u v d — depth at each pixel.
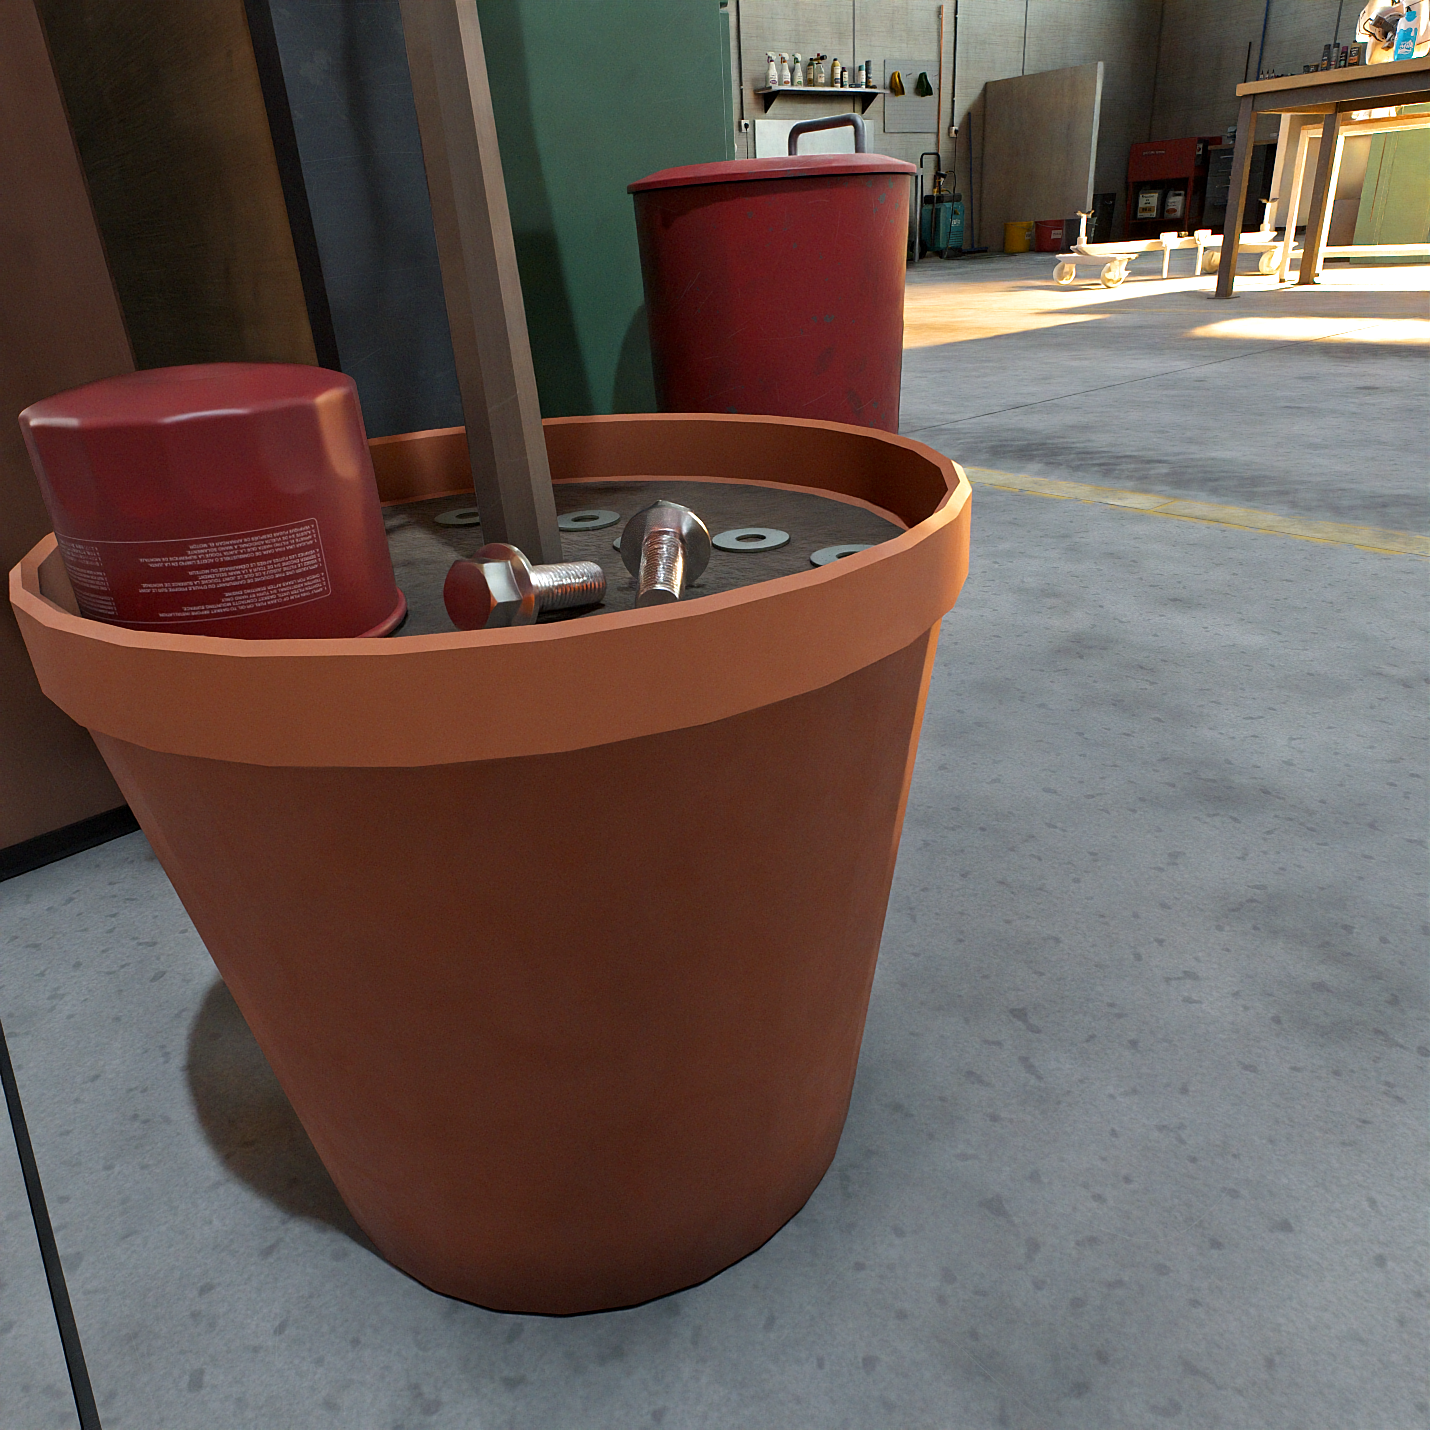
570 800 0.281
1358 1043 0.525
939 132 10.552
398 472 0.537
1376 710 0.857
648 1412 0.382
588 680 0.260
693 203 0.868
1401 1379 0.376
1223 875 0.662
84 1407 0.403
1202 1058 0.522
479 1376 0.398
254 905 0.317
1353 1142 0.471
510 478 0.389
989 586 1.202
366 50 0.596
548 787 0.278
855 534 0.430
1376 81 3.772
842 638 0.292
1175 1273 0.419
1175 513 1.431
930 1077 0.522
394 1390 0.395
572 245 1.041
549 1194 0.372
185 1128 0.522
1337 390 2.230
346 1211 0.470
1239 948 0.597
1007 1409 0.375
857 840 0.356
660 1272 0.411
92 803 0.764
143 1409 0.394
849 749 0.328
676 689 0.269
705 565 0.372
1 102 0.624
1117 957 0.596
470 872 0.290
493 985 0.314
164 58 0.730
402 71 0.611
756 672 0.278
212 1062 0.564
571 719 0.262
